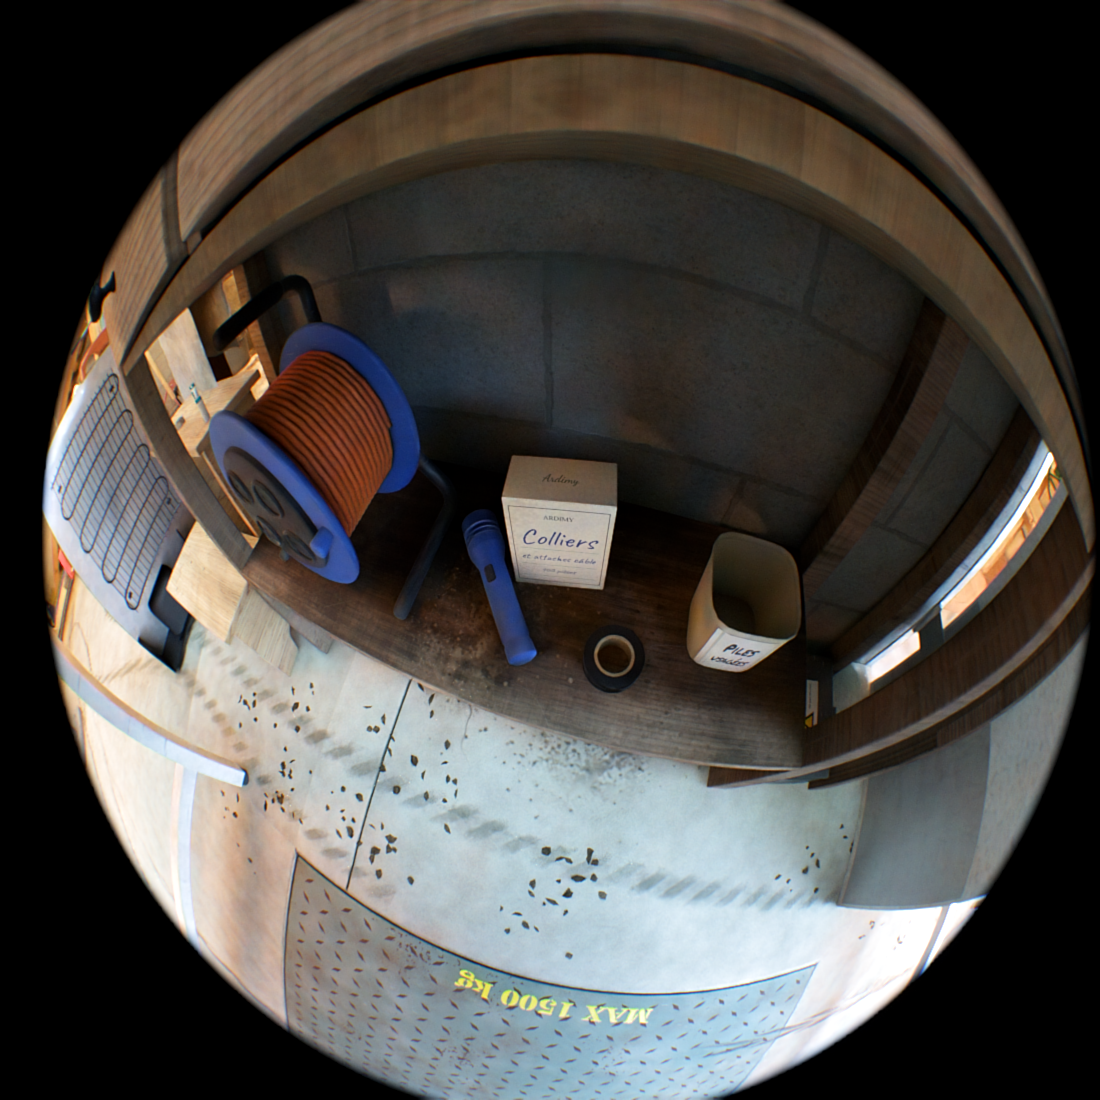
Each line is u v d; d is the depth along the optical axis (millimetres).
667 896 432
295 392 250
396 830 484
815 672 571
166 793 288
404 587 392
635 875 462
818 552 395
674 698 349
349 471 295
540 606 406
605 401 396
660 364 343
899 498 334
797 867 420
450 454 528
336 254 296
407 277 321
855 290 202
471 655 372
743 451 387
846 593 501
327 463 269
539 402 421
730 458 400
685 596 414
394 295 341
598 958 357
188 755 283
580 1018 257
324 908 334
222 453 235
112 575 269
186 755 277
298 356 293
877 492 295
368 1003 190
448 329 369
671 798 544
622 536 459
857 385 269
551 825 520
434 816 512
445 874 448
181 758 260
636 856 484
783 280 233
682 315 297
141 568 404
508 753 592
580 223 253
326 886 370
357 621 384
